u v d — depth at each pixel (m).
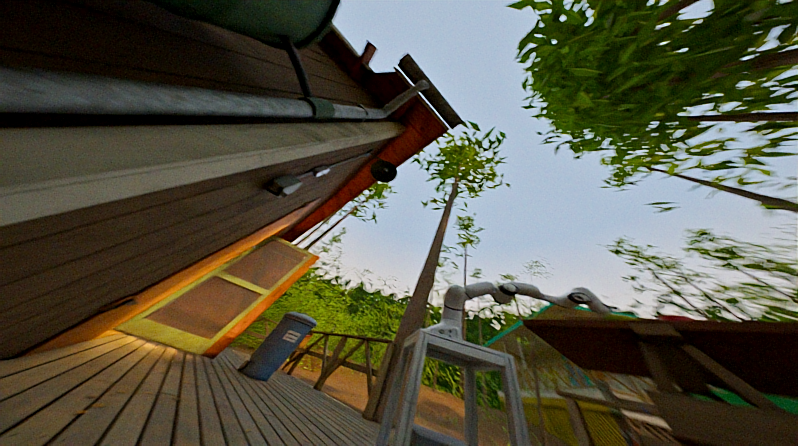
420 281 3.387
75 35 0.368
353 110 0.922
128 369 1.011
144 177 0.337
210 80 0.536
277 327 2.296
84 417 0.546
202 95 0.396
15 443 0.402
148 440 0.543
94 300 0.737
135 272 0.745
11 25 0.314
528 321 0.806
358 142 1.061
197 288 2.345
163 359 1.426
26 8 0.339
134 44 0.439
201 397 0.972
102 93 0.287
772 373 0.592
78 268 0.483
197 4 0.395
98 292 0.693
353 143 1.014
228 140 0.451
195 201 0.552
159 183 0.374
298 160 0.775
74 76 0.269
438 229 4.960
